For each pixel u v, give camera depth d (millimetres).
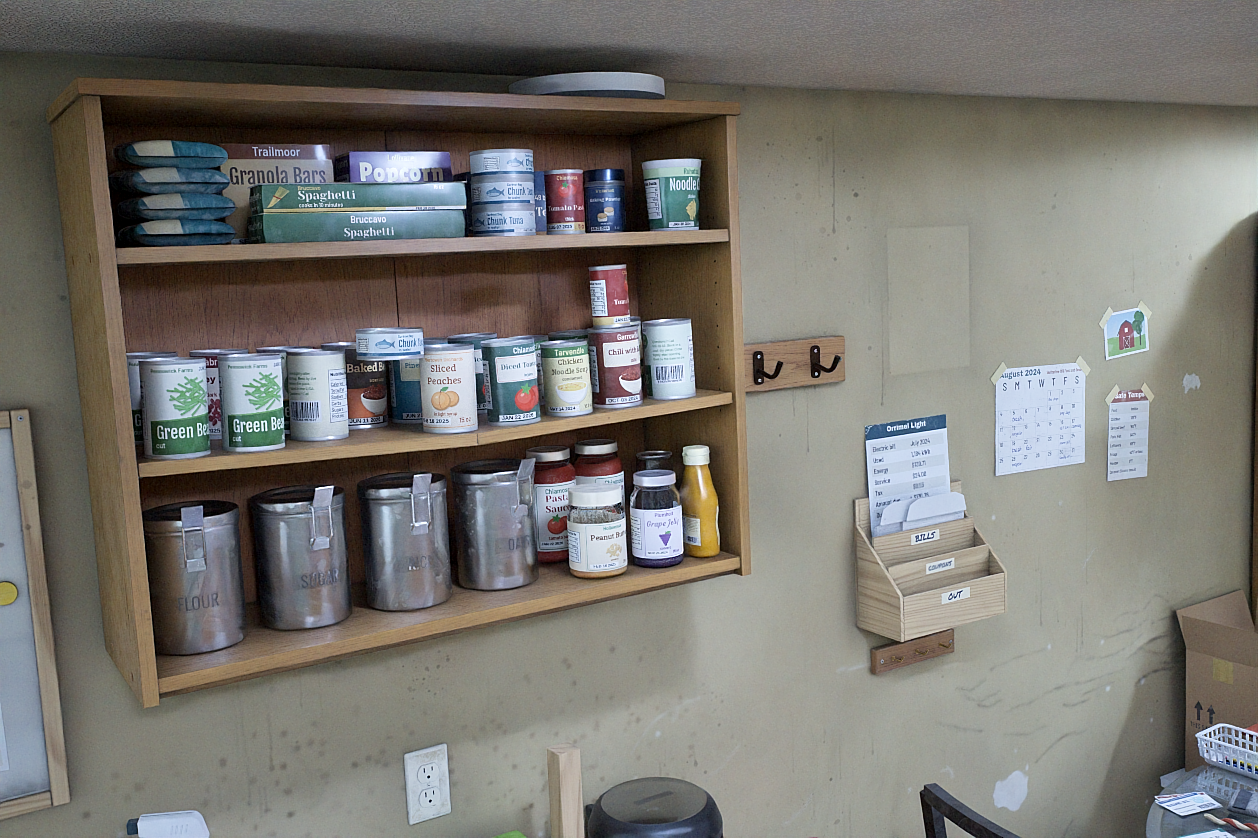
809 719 2280
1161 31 1734
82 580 1585
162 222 1401
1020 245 2479
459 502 1693
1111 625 2740
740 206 2097
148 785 1651
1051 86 2291
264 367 1436
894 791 2416
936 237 2352
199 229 1419
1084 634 2692
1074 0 1476
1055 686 2654
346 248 1459
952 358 2402
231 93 1365
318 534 1538
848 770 2344
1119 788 2804
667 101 1671
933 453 2389
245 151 1578
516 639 1933
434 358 1563
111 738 1621
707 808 1880
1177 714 2901
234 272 1643
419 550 1604
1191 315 2802
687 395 1766
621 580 1713
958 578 2342
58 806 1593
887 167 2269
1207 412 2866
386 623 1558
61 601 1574
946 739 2484
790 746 2260
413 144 1762
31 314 1528
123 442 1340
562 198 1645
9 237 1508
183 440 1389
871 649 2346
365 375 1638
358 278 1735
